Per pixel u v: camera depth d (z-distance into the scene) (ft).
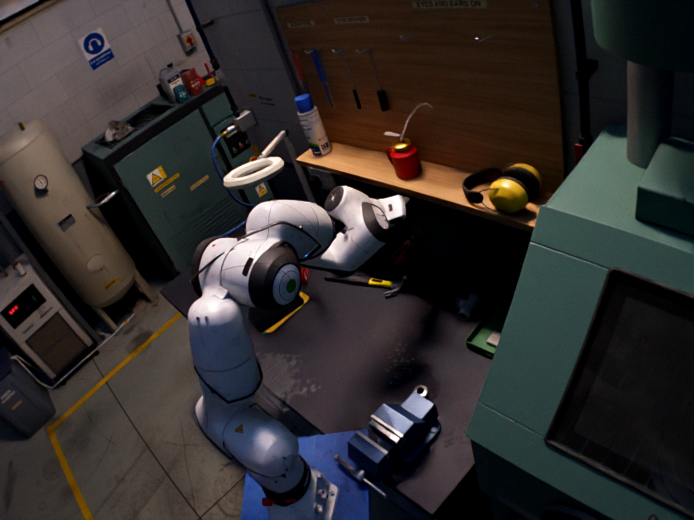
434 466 3.632
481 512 5.197
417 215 5.150
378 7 3.496
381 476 3.476
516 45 2.896
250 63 5.471
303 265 3.375
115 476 7.900
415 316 4.881
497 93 3.289
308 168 5.873
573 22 2.349
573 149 3.200
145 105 10.991
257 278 2.476
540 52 2.800
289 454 2.741
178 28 11.091
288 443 2.756
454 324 4.652
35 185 8.232
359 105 4.362
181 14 10.989
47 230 8.972
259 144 6.708
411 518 6.034
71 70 9.603
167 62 11.252
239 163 11.021
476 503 5.304
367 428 4.082
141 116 11.067
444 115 3.820
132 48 10.467
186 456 7.891
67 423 9.276
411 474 3.638
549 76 2.875
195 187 10.432
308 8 4.039
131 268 10.834
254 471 2.797
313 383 4.625
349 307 5.256
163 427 8.528
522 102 3.181
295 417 7.065
